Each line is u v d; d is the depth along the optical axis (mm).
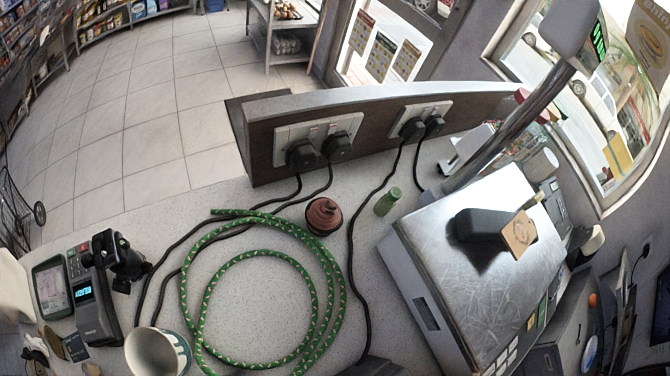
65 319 205
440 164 546
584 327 430
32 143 1015
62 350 143
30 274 181
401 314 384
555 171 693
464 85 487
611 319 403
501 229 309
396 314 382
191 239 367
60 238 277
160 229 360
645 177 292
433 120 486
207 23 2319
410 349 354
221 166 1450
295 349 318
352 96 360
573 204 644
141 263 307
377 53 1430
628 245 392
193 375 262
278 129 331
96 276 259
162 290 308
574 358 367
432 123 488
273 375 295
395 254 368
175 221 374
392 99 397
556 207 587
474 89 493
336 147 386
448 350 301
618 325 245
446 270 298
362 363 304
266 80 1947
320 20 1730
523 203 406
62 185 1049
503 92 575
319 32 1736
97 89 1514
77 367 158
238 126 1627
